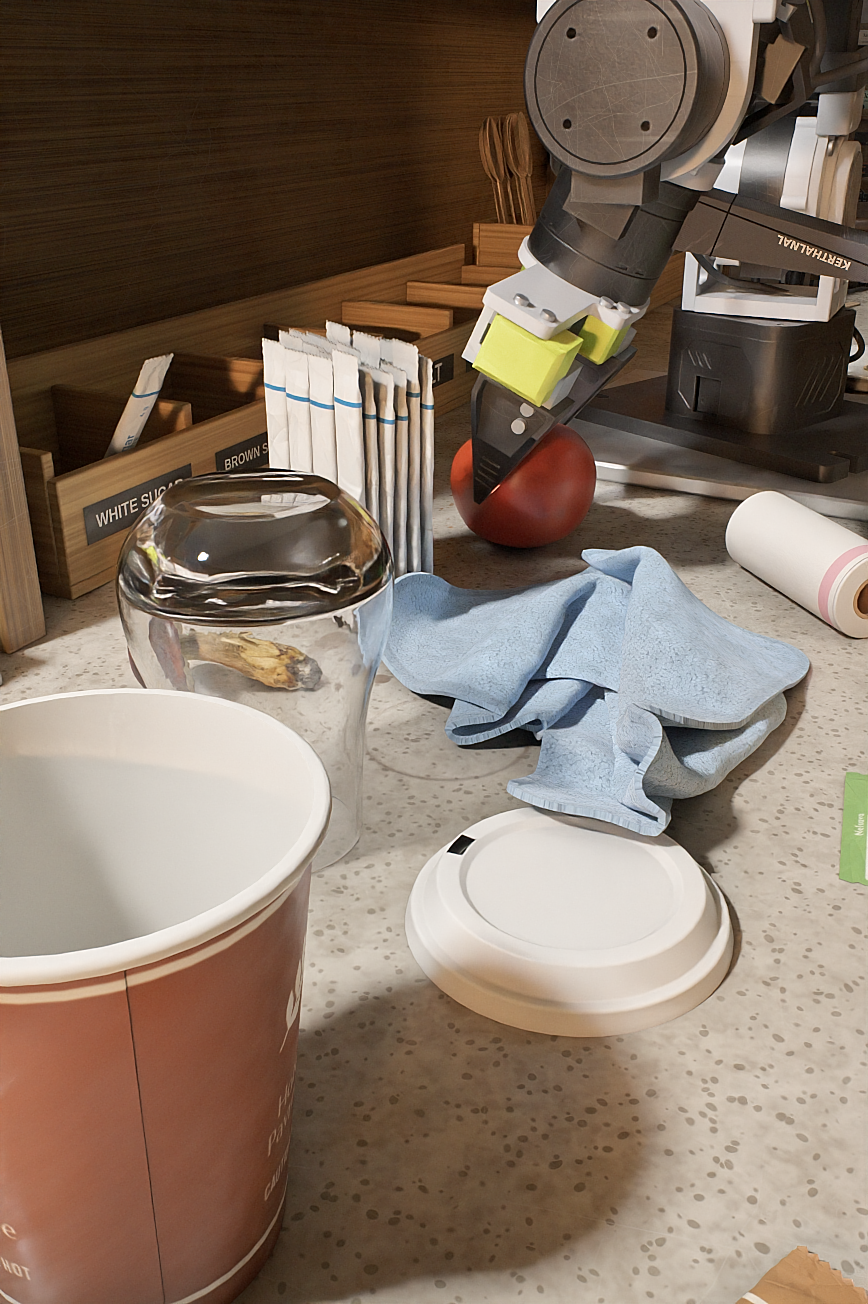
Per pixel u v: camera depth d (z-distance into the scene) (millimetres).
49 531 486
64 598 498
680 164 417
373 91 950
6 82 638
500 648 406
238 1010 181
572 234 463
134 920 241
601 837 325
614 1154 245
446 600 476
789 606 495
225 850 231
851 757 387
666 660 399
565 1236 228
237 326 694
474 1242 227
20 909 231
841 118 585
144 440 561
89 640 462
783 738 397
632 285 472
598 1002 276
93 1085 173
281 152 861
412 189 1034
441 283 849
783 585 487
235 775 225
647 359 910
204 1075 182
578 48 374
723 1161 244
